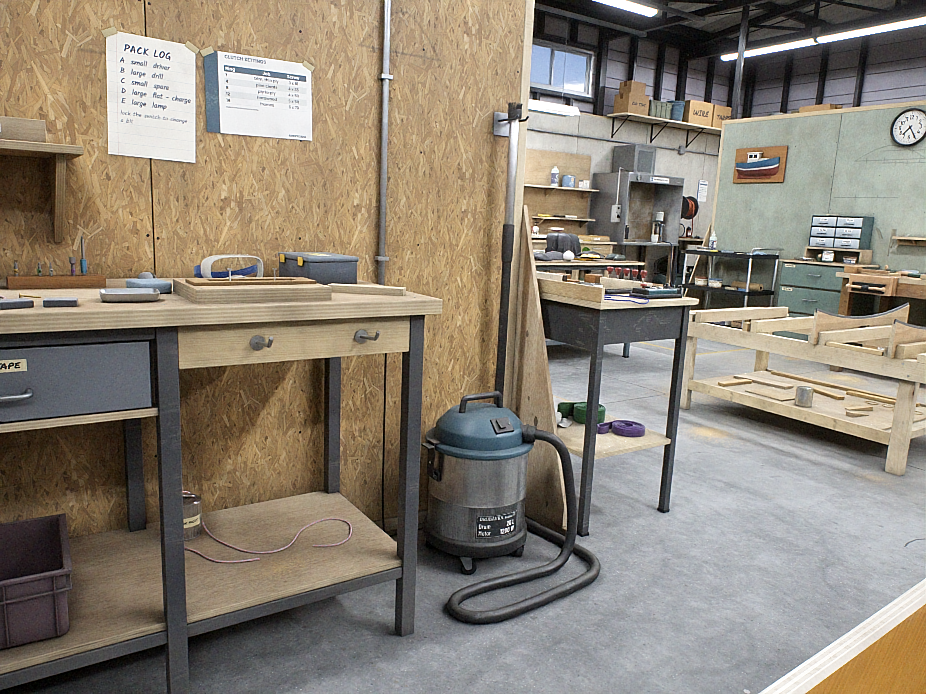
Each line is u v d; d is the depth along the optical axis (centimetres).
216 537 187.5
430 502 223.4
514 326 258.7
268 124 196.1
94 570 168.0
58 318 123.8
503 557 229.2
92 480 187.4
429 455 215.9
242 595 160.1
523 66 240.2
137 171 180.1
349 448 229.3
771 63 1001.1
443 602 200.9
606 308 230.3
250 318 142.9
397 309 161.6
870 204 604.7
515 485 216.4
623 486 296.1
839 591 217.3
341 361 222.1
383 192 217.2
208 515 200.6
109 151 175.6
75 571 167.1
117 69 173.4
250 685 162.3
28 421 127.2
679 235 991.3
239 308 141.3
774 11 825.0
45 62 165.1
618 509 272.0
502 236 241.1
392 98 215.6
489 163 239.7
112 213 178.6
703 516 269.1
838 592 216.7
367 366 227.6
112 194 177.9
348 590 172.2
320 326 155.2
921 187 570.6
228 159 192.0
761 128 685.3
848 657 16.9
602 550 237.3
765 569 229.3
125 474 188.3
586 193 867.1
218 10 183.9
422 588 207.9
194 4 180.5
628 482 301.0
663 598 208.5
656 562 230.6
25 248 169.6
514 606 194.8
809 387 375.9
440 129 226.8
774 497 291.6
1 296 131.9
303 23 196.6
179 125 183.5
